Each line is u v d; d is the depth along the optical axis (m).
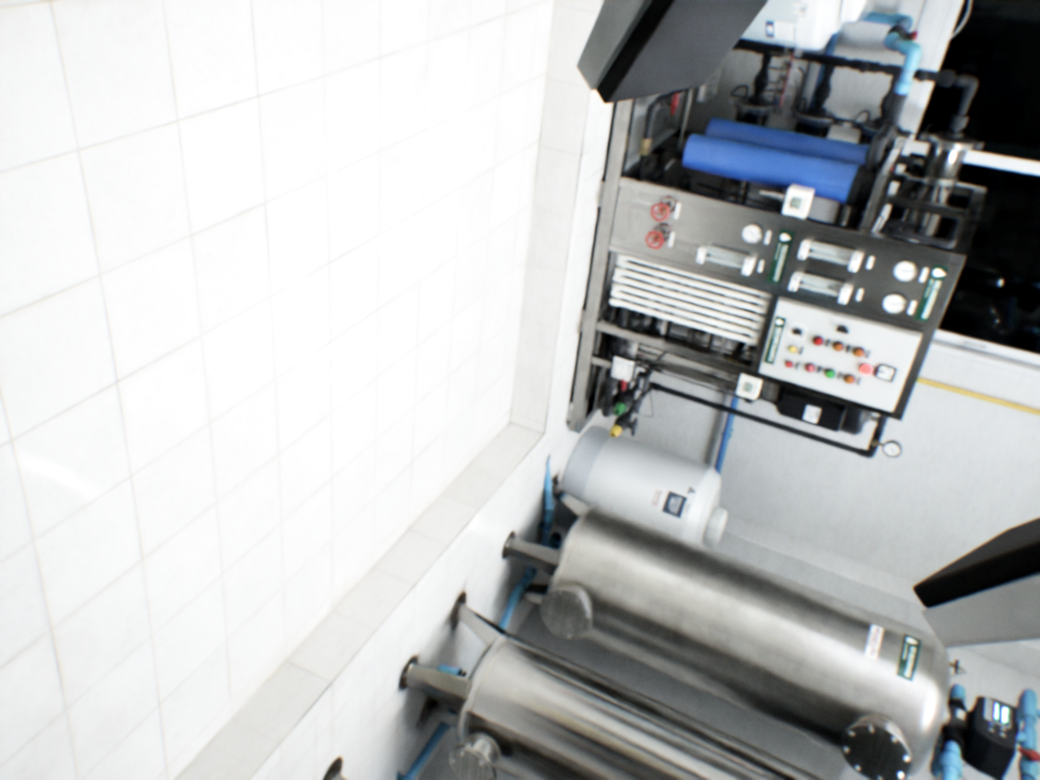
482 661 3.051
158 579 2.009
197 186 1.754
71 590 1.793
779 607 3.363
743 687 3.356
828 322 3.144
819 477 4.397
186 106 1.676
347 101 2.089
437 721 3.499
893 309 3.058
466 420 3.271
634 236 3.342
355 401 2.520
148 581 1.982
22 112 1.407
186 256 1.782
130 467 1.825
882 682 3.195
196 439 1.972
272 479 2.275
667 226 3.271
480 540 3.321
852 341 3.138
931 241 3.183
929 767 3.767
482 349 3.206
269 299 2.046
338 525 2.653
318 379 2.320
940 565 4.329
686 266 3.299
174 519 1.992
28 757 1.843
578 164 3.078
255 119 1.841
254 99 1.823
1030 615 0.075
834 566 4.446
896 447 3.697
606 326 3.547
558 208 3.179
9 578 1.654
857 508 4.383
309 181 2.049
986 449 4.009
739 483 4.601
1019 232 3.655
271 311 2.066
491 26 2.580
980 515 4.146
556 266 3.280
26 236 1.471
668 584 3.450
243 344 2.013
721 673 3.374
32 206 1.465
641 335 3.498
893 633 3.307
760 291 3.245
